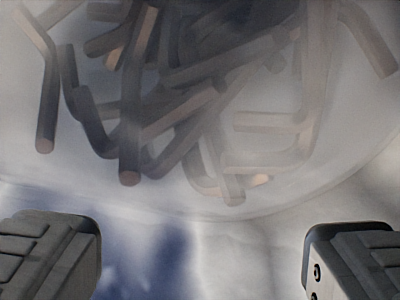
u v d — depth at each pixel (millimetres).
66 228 191
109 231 332
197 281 309
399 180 281
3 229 188
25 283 170
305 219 293
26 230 188
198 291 308
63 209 343
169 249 318
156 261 319
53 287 172
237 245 304
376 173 286
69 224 193
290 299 290
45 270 176
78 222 193
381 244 189
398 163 283
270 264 296
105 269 329
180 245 316
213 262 307
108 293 326
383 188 283
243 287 300
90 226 194
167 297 314
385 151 286
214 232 310
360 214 284
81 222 194
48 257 180
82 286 185
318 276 188
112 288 326
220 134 295
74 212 340
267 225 300
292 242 293
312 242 193
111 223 332
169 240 319
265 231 300
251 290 298
